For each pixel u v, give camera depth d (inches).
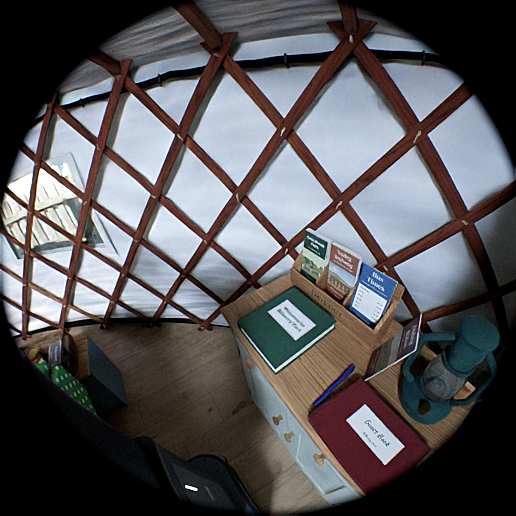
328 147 30.95
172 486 13.34
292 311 28.19
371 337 23.57
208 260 51.43
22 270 53.74
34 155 37.71
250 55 27.26
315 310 28.05
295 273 32.01
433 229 30.98
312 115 29.43
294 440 29.54
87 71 28.32
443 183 25.79
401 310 40.69
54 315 64.01
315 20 21.34
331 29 22.64
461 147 23.81
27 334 63.84
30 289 57.70
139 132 36.83
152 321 65.54
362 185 30.12
